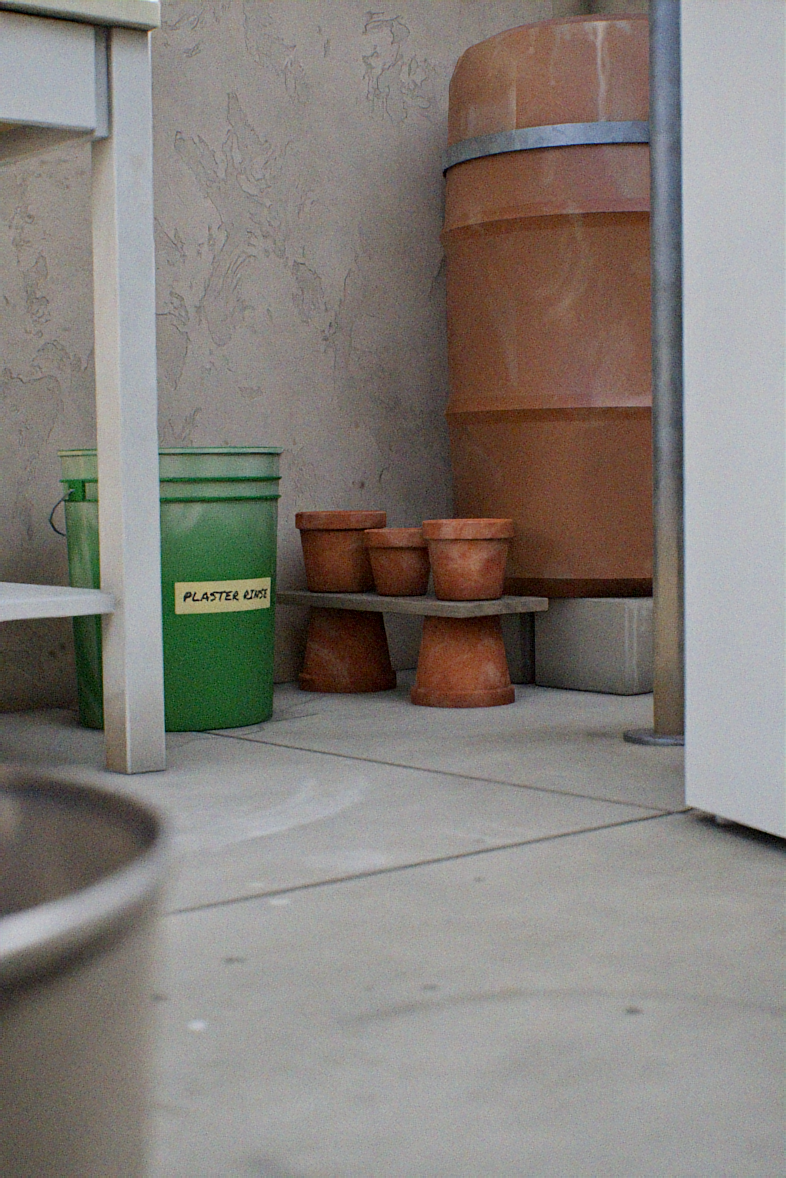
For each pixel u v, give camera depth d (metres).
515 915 1.385
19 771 0.590
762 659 1.607
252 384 2.881
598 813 1.789
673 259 2.207
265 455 2.433
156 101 2.745
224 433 2.851
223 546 2.387
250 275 2.870
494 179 2.754
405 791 1.928
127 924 0.426
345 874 1.535
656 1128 0.932
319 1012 1.143
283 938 1.327
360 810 1.824
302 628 2.965
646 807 1.829
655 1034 1.088
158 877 0.441
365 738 2.313
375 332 3.040
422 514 3.123
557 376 2.713
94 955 0.409
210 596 2.384
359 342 3.018
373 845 1.652
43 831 0.577
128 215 2.022
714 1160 0.887
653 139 2.208
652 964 1.242
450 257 2.881
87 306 2.683
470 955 1.273
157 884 0.440
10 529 2.616
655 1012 1.132
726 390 1.648
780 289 1.557
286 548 2.938
